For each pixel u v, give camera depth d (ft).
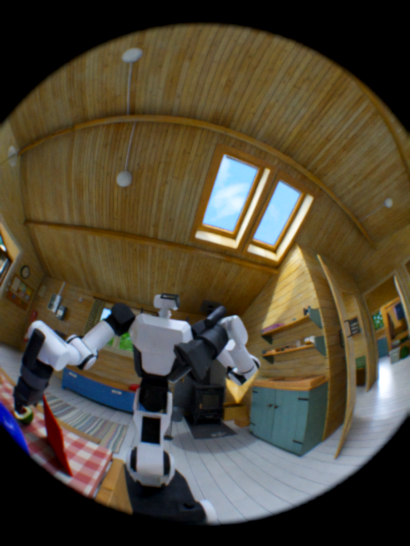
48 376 0.462
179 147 3.641
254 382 4.841
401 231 2.547
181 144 3.570
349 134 1.344
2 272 5.527
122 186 4.322
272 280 7.390
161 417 1.287
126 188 4.479
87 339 1.375
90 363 1.186
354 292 5.926
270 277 7.516
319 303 4.146
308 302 4.657
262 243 6.778
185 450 2.324
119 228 5.570
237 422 4.596
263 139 3.207
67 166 3.221
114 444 1.655
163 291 8.185
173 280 7.615
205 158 3.935
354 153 1.856
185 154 3.826
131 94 1.670
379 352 5.748
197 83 1.579
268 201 4.841
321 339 3.409
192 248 6.174
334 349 3.210
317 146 2.590
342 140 1.761
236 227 6.261
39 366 0.418
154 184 4.493
